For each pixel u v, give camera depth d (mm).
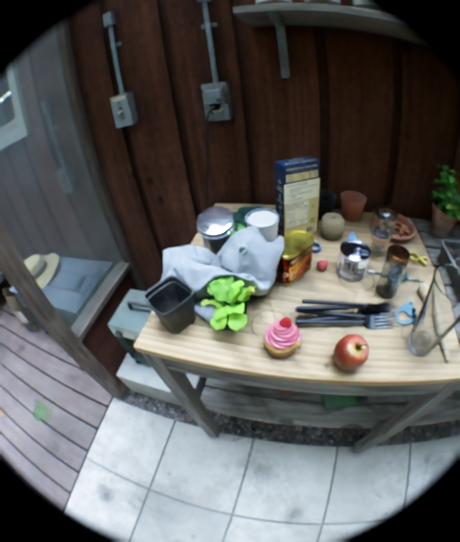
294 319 507
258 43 541
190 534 630
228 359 458
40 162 990
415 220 717
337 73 545
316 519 634
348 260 532
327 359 430
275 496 757
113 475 844
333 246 662
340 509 646
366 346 378
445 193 562
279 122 697
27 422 1009
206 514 712
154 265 1253
